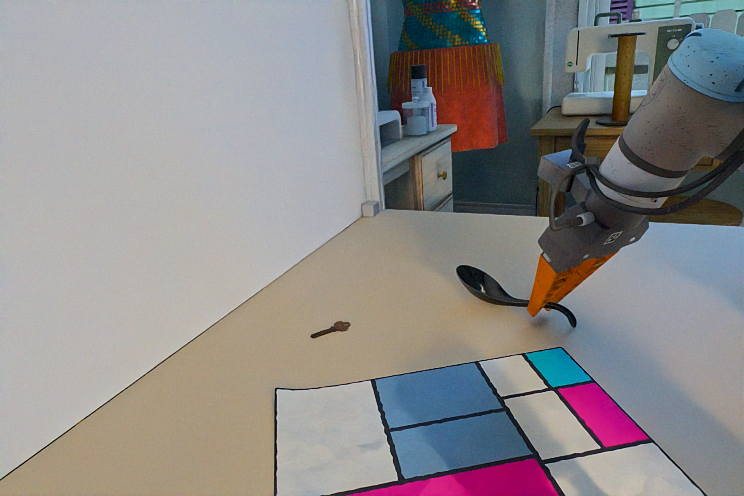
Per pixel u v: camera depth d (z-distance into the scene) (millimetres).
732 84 359
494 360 557
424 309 677
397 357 579
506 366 545
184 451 467
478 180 2422
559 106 2019
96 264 522
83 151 500
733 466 402
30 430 475
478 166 2398
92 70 502
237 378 567
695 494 381
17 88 442
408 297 713
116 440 489
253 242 751
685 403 472
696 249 782
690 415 457
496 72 1880
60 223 485
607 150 1626
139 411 527
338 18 923
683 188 410
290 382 551
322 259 870
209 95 647
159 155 584
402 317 662
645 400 480
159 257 595
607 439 438
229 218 699
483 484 404
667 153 408
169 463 455
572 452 427
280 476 429
